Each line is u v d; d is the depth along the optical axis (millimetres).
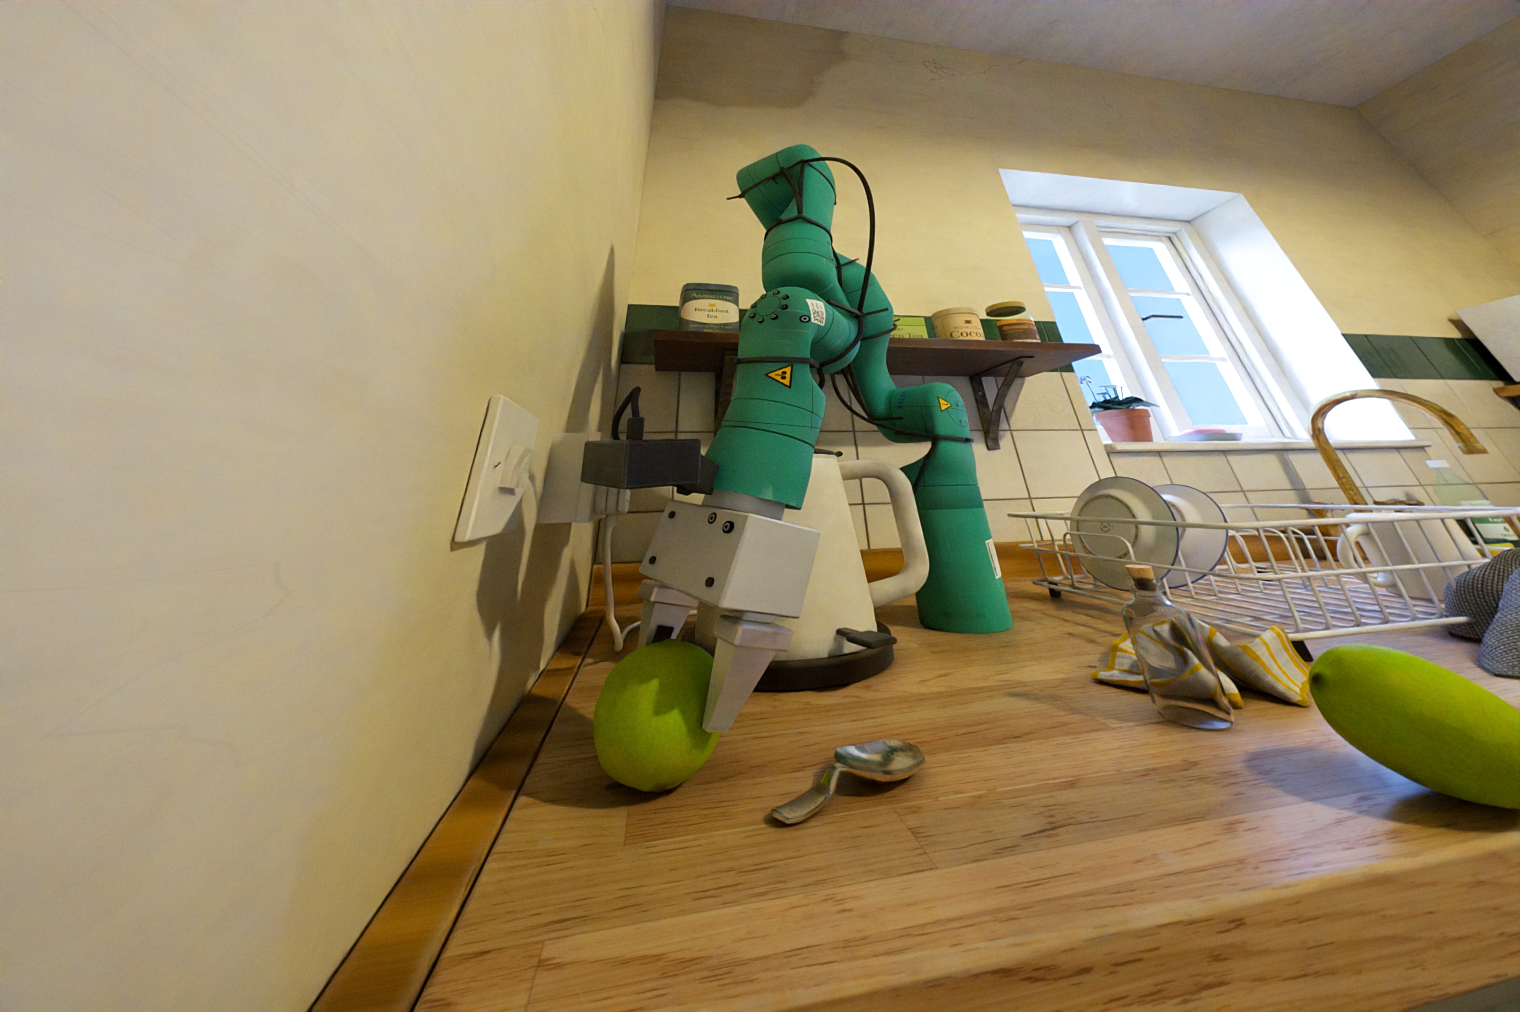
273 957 130
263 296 112
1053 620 532
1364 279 1406
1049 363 907
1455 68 1731
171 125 90
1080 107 1612
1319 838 199
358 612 157
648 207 1076
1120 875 183
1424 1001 167
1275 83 1856
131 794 91
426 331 187
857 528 809
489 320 250
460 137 204
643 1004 141
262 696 120
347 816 159
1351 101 1956
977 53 1673
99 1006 88
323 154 128
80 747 82
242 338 108
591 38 447
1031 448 941
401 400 173
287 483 123
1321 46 1703
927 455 575
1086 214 1590
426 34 173
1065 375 1044
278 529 122
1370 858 188
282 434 121
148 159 86
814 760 268
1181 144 1606
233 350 106
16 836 75
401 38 158
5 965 74
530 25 280
